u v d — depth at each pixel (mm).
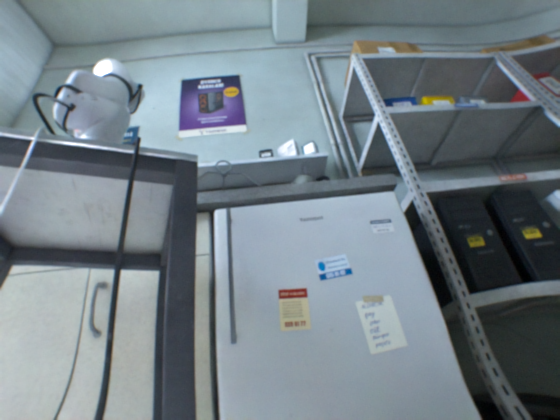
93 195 568
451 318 1244
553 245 1058
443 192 1241
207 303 793
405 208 1248
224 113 2031
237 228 844
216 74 2263
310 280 768
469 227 1089
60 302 781
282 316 719
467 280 1017
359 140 1922
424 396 629
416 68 1755
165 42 2509
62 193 550
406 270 786
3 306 775
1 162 426
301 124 1992
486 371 823
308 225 853
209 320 771
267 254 804
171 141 1891
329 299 743
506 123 1589
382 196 910
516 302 1214
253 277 770
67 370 696
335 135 1943
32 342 729
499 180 1194
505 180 1187
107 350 309
